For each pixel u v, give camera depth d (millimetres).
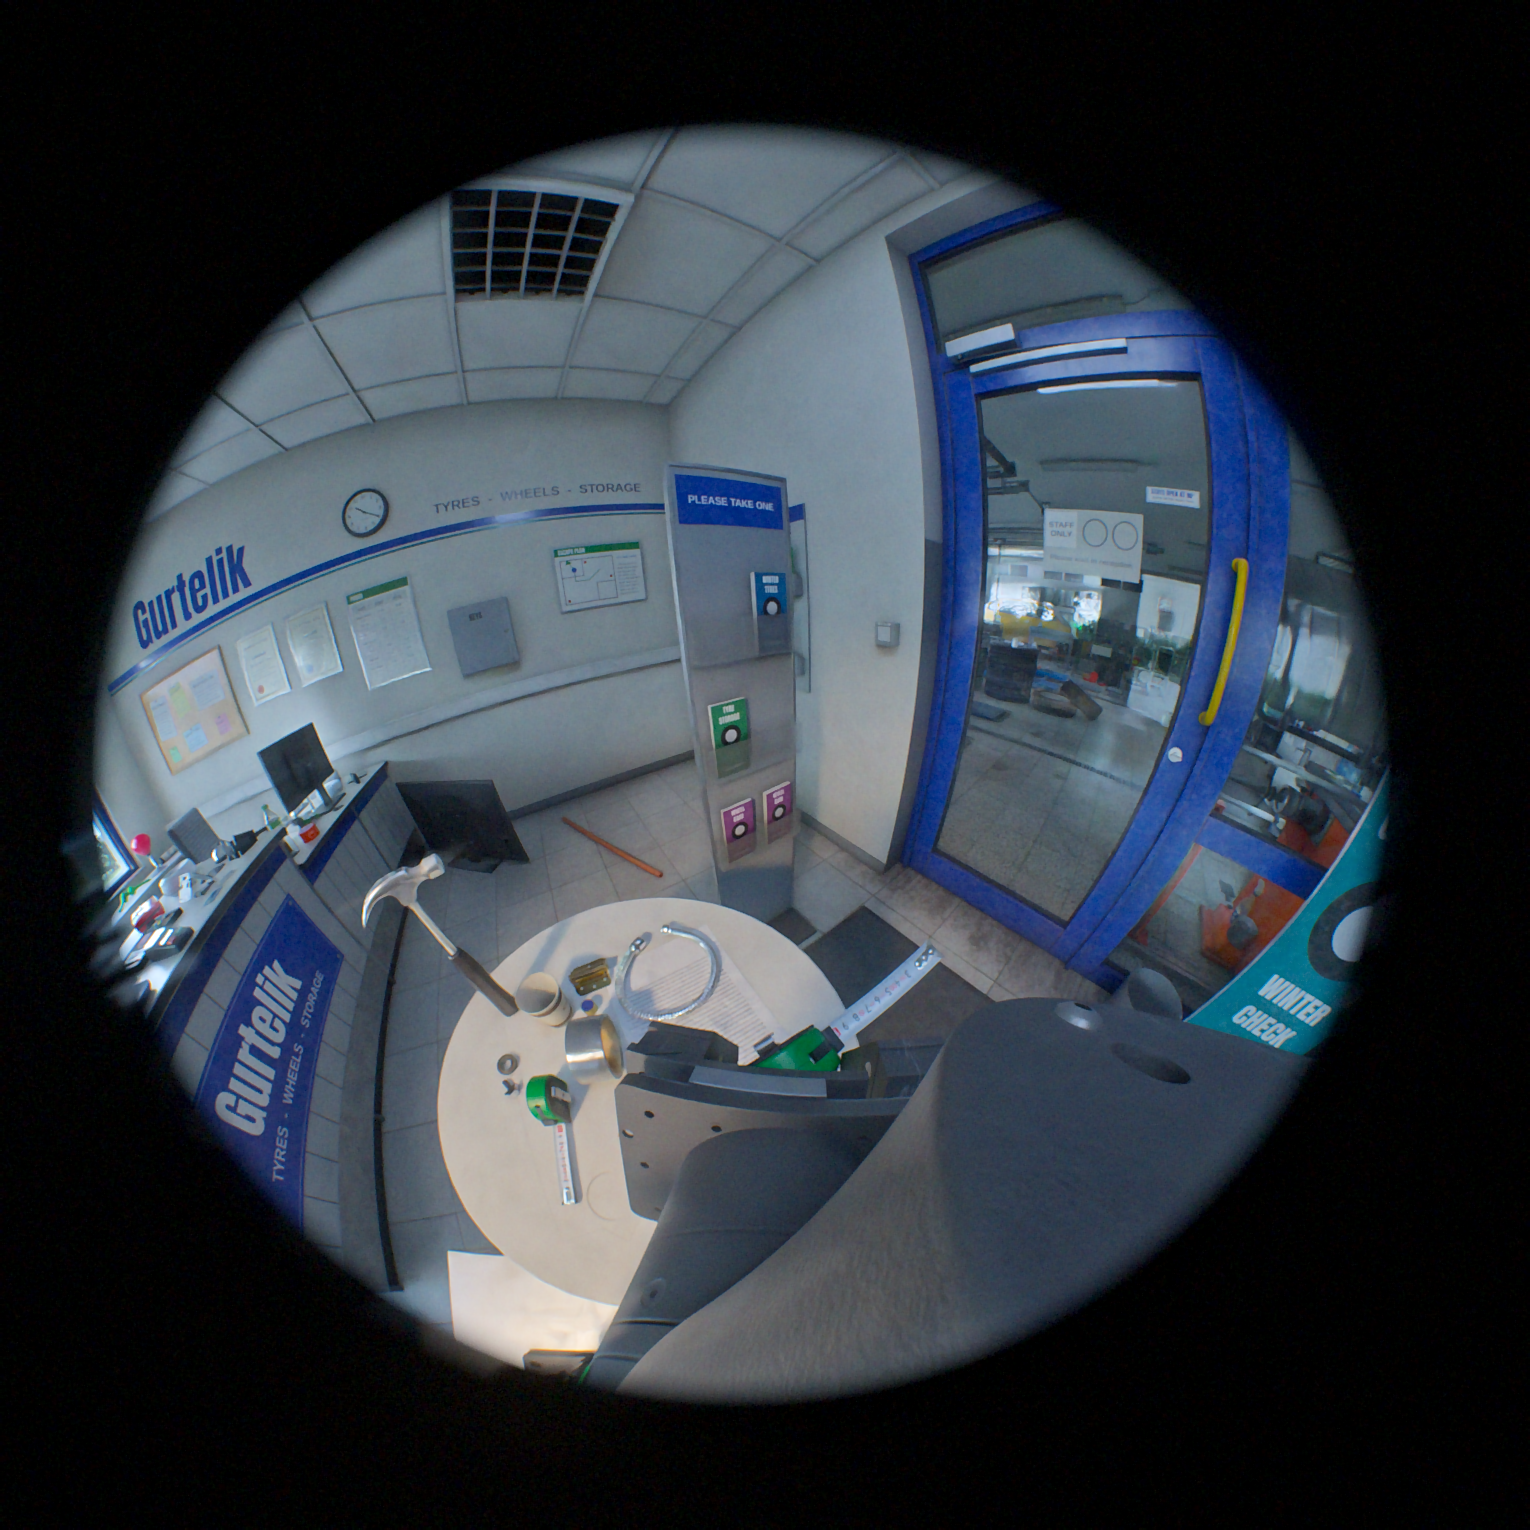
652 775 2725
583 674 2157
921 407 691
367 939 911
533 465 1461
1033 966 973
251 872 408
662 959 528
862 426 858
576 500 1709
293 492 640
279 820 645
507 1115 266
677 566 675
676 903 646
